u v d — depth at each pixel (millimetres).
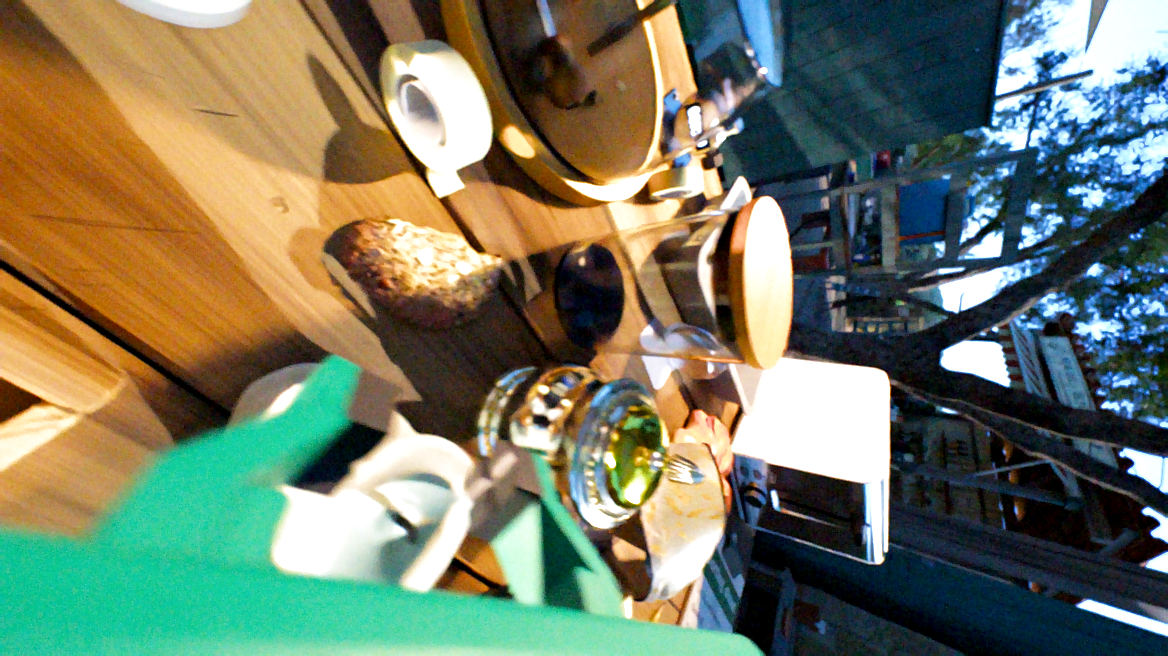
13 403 104
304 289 161
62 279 114
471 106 165
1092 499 3864
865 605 2694
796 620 2557
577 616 55
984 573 5184
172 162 132
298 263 159
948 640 2396
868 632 2405
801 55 2026
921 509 1114
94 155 119
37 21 111
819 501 472
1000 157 1896
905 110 1960
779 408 558
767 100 2246
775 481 497
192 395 137
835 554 2739
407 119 184
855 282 10292
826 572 2824
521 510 87
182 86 133
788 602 2363
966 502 5905
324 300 167
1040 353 5148
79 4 117
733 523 587
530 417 188
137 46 125
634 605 366
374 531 90
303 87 160
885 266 2542
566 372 208
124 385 123
